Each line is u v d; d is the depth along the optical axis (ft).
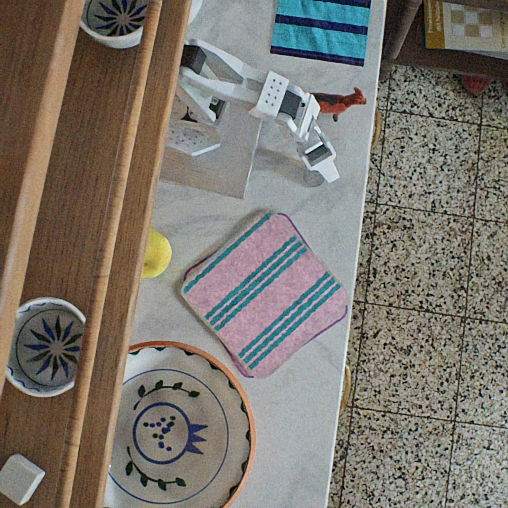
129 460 3.061
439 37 6.204
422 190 6.540
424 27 6.238
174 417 3.107
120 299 1.896
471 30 6.220
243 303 3.228
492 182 6.554
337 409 3.150
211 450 3.049
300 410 3.148
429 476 6.044
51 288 1.902
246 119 3.367
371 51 3.482
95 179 1.961
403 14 5.441
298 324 3.208
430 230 6.466
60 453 1.818
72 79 2.020
